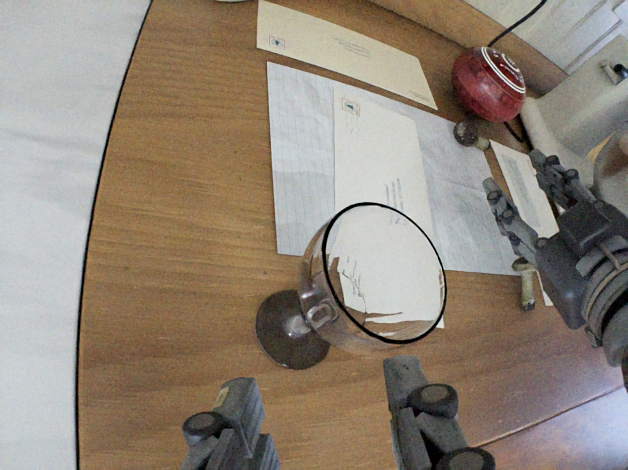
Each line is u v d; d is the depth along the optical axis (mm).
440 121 474
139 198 262
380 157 385
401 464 121
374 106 422
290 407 242
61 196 236
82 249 229
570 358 394
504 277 395
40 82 263
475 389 311
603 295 214
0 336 181
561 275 247
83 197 243
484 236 408
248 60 375
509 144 545
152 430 199
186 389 220
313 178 337
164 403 210
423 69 527
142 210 259
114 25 323
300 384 252
